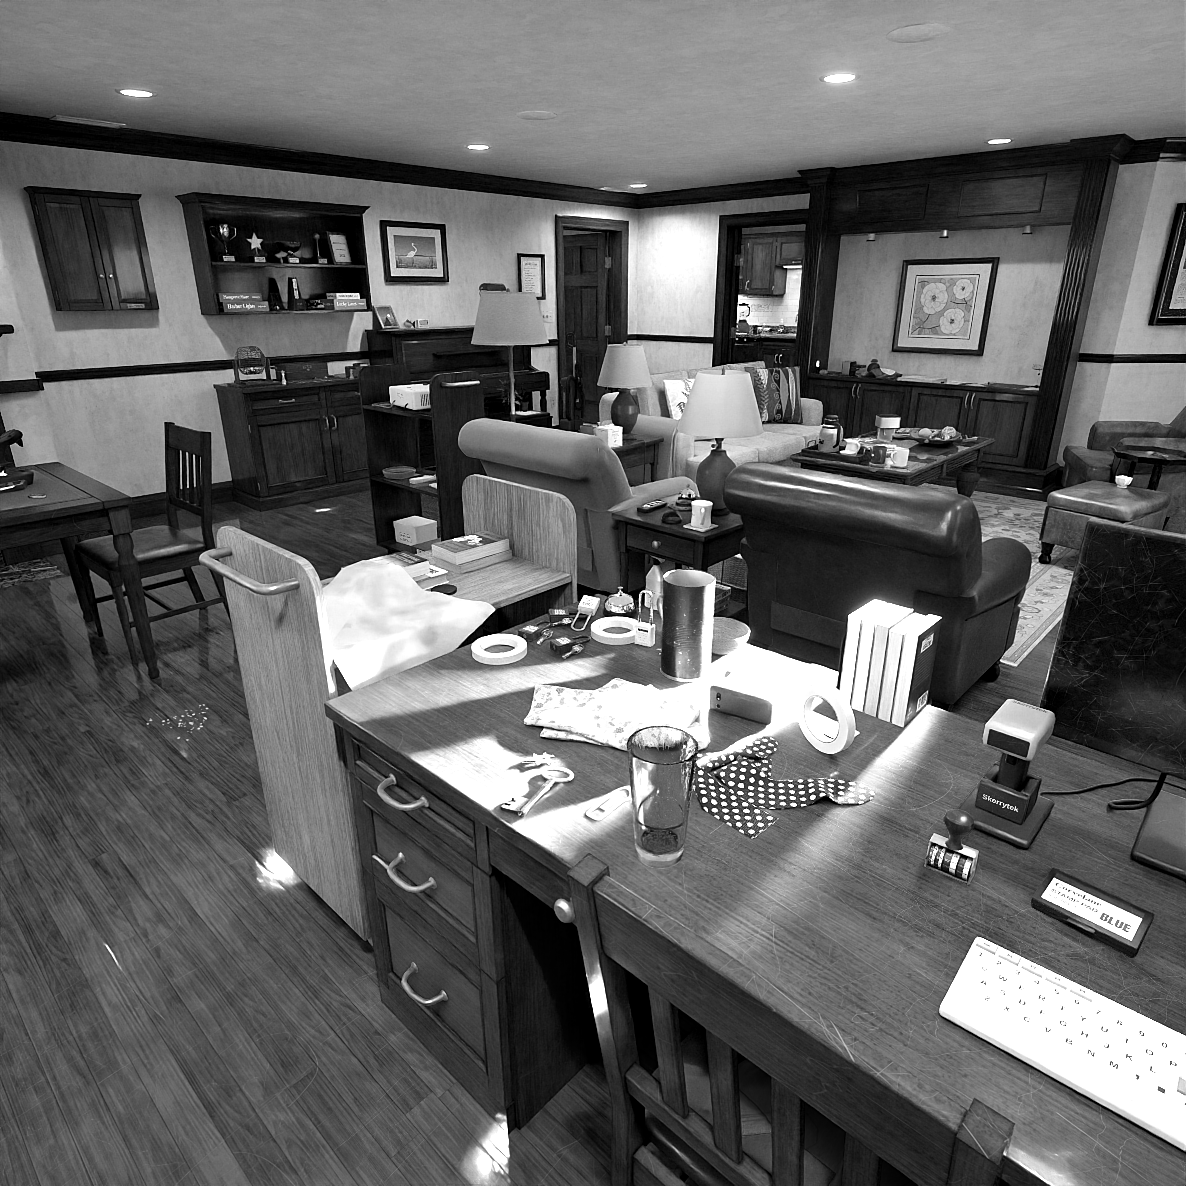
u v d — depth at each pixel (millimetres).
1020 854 1049
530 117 4471
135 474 5341
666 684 1505
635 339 8725
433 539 4474
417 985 1569
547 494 1954
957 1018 799
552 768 1230
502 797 1171
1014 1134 701
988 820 1091
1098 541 1012
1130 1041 766
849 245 6860
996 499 5784
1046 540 4353
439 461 3876
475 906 1290
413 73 3584
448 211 6616
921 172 6056
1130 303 5630
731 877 1010
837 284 7025
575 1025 1511
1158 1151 687
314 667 1541
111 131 4711
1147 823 1079
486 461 3726
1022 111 4398
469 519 2209
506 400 7113
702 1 2704
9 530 2675
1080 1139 697
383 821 1469
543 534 2006
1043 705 1114
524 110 4328
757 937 916
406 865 1451
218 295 5235
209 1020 1678
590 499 3371
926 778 1212
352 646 1568
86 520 2838
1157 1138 698
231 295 5282
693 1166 973
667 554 3127
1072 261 5478
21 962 1825
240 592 1708
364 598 1752
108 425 5151
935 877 1008
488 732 1343
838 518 2417
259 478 5500
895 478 4421
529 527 2037
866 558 2550
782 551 2793
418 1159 1407
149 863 2139
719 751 1285
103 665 3276
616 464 3340
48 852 2183
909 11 2809
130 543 2962
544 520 1988
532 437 3338
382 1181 1373
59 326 4826
